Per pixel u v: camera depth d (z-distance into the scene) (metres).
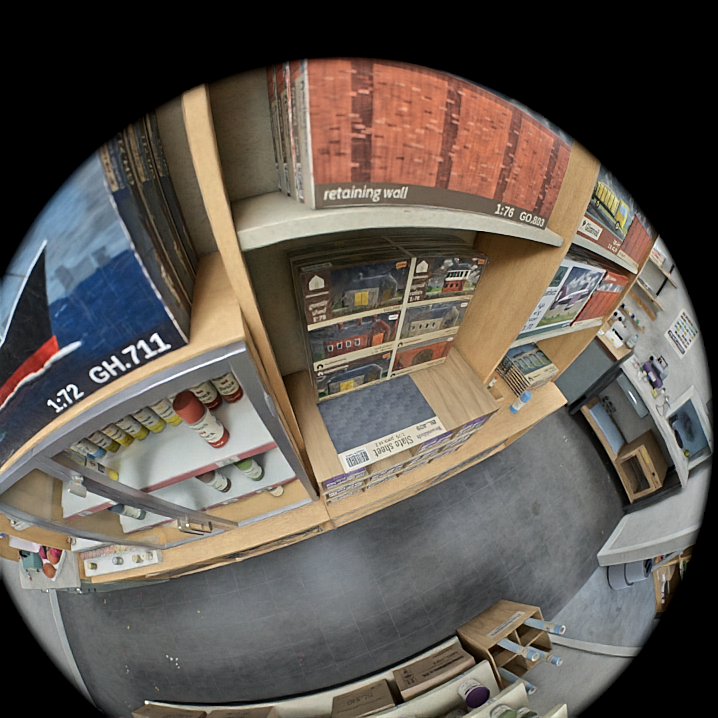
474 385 0.675
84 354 0.148
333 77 0.061
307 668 1.098
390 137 0.129
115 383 0.191
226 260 0.183
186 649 1.087
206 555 0.754
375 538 1.511
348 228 0.205
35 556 0.493
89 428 0.182
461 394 0.658
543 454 1.758
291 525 0.817
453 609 1.259
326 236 0.391
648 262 0.701
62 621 0.895
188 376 0.201
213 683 0.980
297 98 0.088
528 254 0.362
